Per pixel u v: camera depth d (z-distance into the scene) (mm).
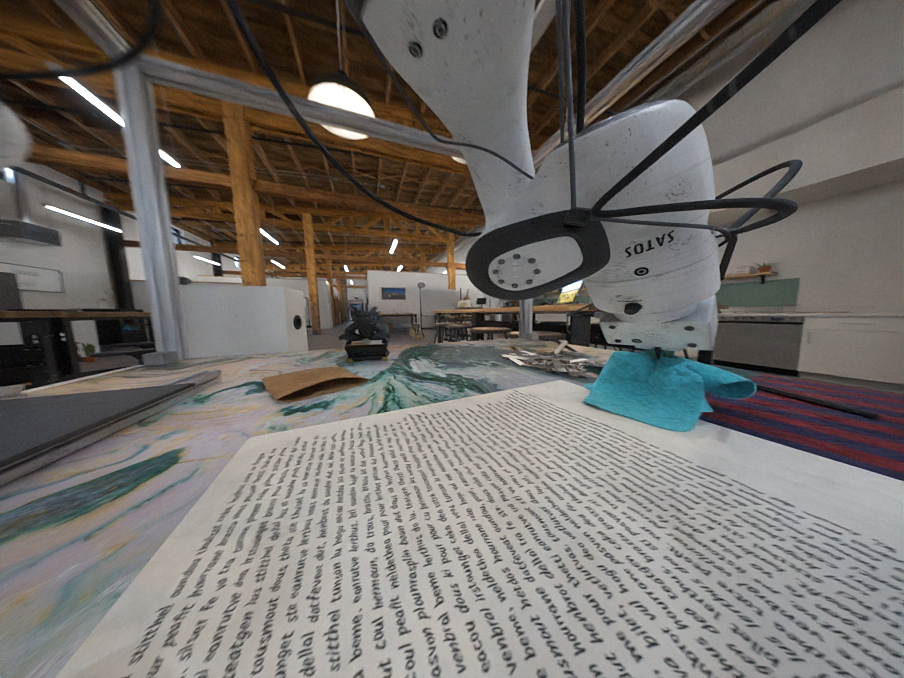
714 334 200
